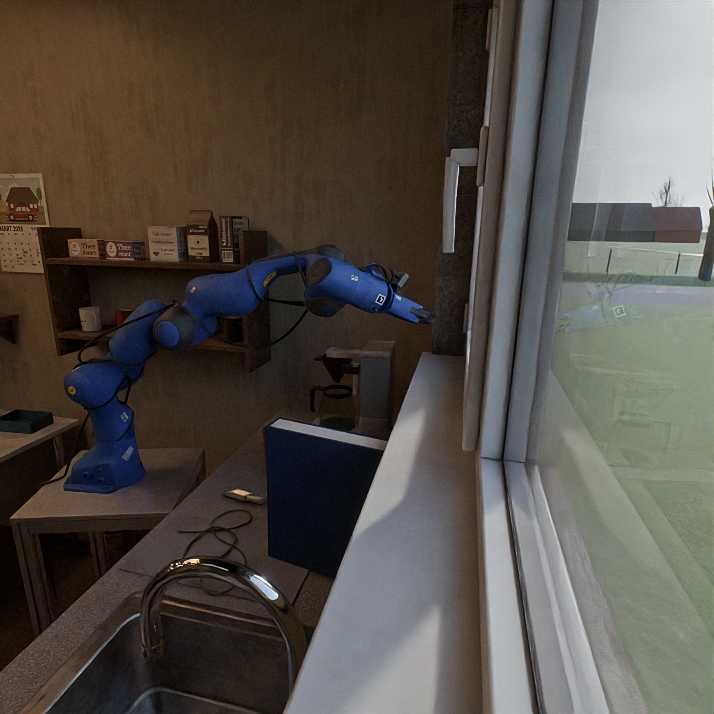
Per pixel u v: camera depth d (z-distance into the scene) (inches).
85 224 76.93
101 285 79.27
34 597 51.28
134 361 49.99
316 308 43.16
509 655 13.00
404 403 37.40
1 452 73.44
